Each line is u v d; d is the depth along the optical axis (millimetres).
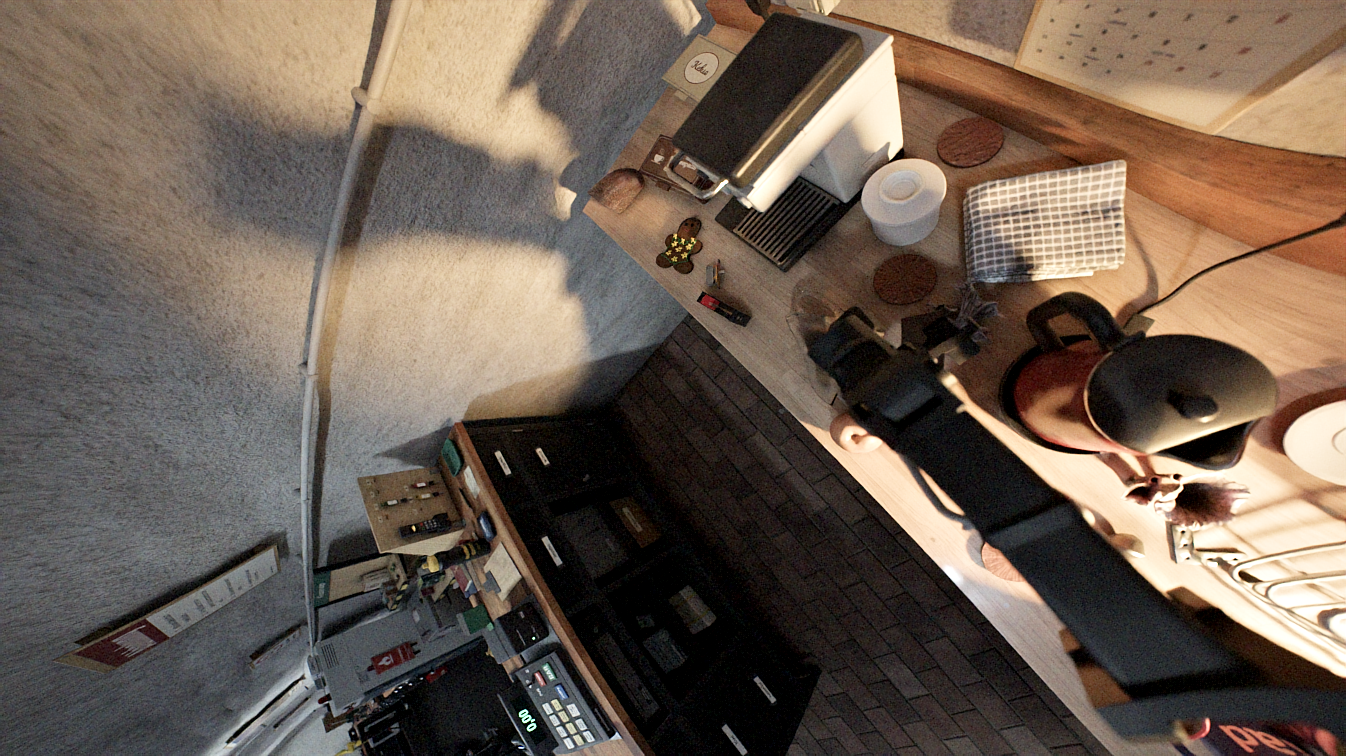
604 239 1145
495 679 3482
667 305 1660
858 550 1421
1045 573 169
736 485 1717
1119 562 149
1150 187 335
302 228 535
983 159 437
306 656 2552
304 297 636
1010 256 392
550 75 628
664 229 764
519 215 880
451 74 516
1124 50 264
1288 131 263
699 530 1852
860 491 1403
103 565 647
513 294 1104
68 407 449
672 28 678
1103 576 151
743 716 1132
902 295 515
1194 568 342
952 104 453
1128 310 371
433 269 835
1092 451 388
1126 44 260
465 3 446
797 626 1573
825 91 321
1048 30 288
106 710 1028
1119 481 385
